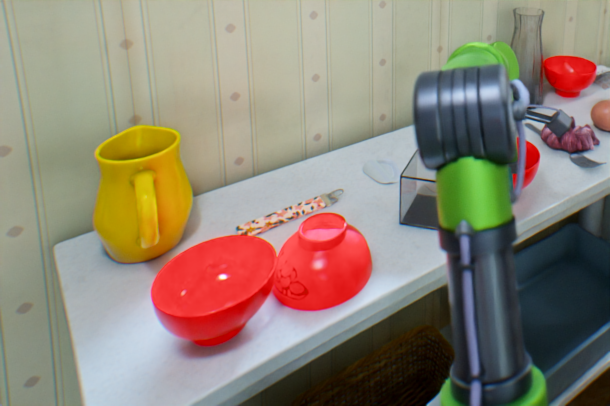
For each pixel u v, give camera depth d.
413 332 1.145
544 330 1.287
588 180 0.989
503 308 0.417
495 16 1.252
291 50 0.965
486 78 0.428
